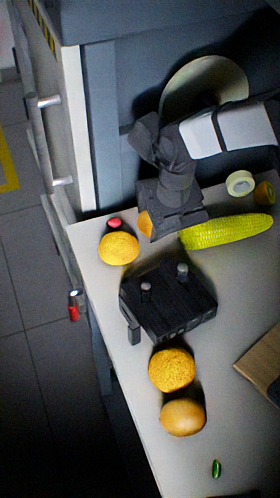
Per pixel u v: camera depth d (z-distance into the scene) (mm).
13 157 2511
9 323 1932
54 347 1868
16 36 1392
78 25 780
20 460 1623
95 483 1579
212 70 884
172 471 737
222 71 892
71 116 913
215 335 873
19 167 2466
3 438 1666
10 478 1590
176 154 754
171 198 875
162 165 815
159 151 773
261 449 755
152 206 908
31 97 936
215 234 958
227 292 927
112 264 958
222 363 841
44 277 2062
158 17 816
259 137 625
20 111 2737
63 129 1031
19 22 1234
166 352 817
